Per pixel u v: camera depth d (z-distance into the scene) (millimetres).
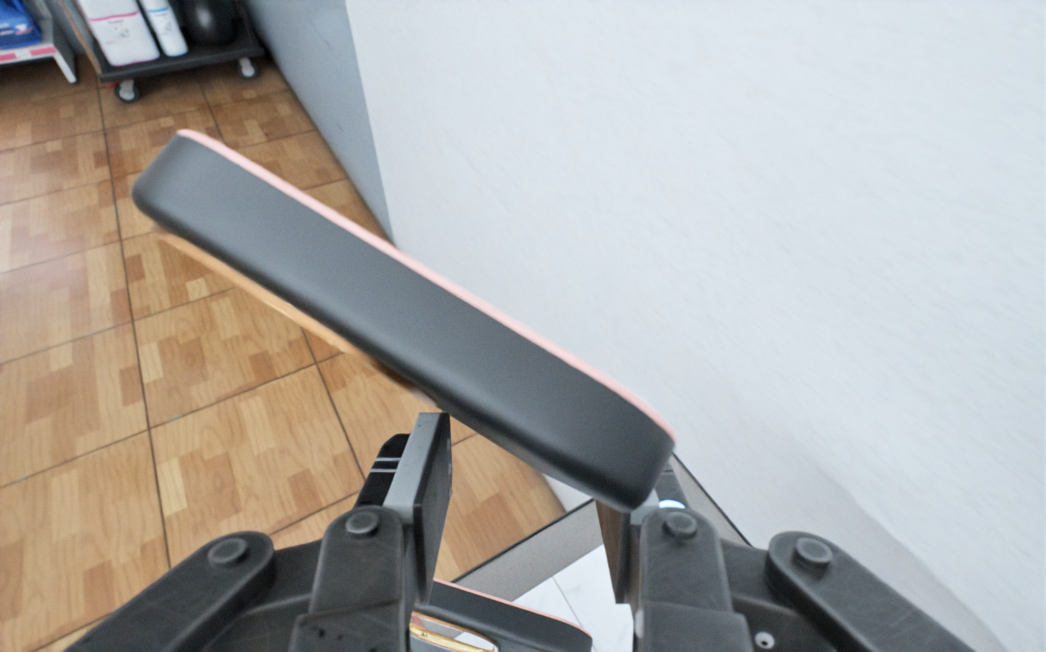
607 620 321
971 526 421
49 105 2613
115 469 1382
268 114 2609
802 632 78
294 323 1726
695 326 627
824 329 472
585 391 57
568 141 716
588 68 623
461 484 1379
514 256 1024
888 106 361
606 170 666
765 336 536
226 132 2489
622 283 729
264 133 2492
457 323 58
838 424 497
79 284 1816
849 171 401
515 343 58
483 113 911
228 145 2416
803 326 491
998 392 368
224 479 1371
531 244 937
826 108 398
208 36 2637
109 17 2419
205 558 80
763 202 479
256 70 2824
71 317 1718
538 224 885
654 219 620
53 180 2206
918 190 364
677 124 534
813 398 512
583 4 590
